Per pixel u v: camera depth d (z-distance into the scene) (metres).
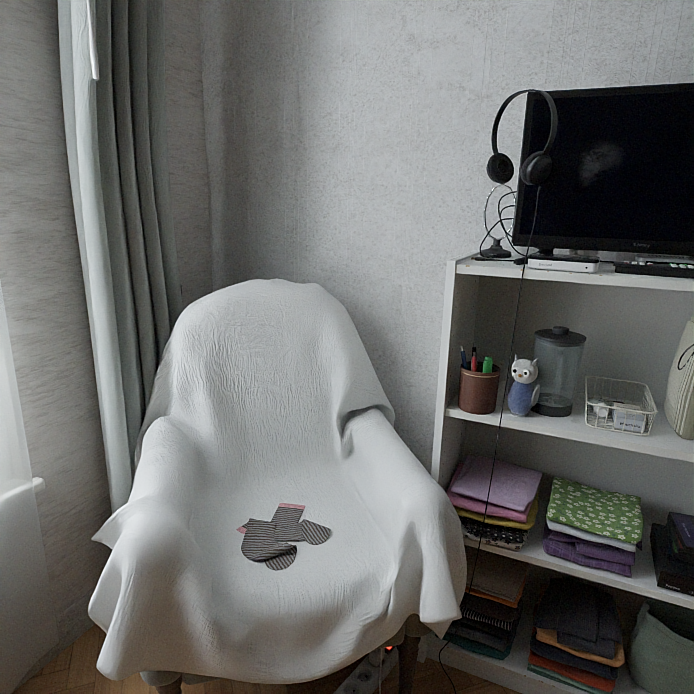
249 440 1.394
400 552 1.054
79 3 1.070
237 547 1.153
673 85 0.961
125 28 1.154
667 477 1.283
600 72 1.176
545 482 1.414
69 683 1.308
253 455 1.394
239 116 1.580
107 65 1.145
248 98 1.553
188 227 1.635
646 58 1.136
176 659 1.001
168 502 1.019
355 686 1.285
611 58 1.162
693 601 1.074
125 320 1.314
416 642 1.197
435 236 1.421
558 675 1.259
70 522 1.384
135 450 1.399
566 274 1.016
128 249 1.348
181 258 1.625
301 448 1.439
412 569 1.076
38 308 1.221
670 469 1.275
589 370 1.298
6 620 1.179
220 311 1.334
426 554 1.032
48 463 1.301
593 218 1.067
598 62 1.173
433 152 1.370
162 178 1.374
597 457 1.341
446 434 1.251
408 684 1.237
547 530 1.250
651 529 1.263
